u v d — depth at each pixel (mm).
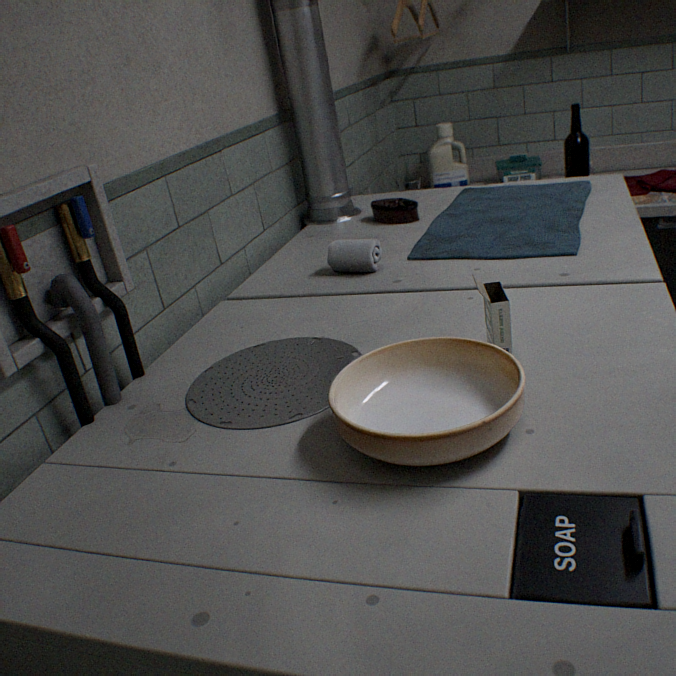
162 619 492
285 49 1353
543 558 489
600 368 725
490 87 2294
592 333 804
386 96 2322
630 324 809
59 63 803
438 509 559
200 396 816
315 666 433
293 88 1386
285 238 1462
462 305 947
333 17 1804
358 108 1999
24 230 742
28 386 749
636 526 479
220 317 1060
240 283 1257
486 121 2353
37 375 763
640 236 1092
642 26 2071
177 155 1049
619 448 592
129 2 937
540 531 516
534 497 554
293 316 1013
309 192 1494
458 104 2353
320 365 841
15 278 704
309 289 1112
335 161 1456
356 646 443
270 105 1404
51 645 508
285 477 638
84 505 645
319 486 616
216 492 632
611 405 656
